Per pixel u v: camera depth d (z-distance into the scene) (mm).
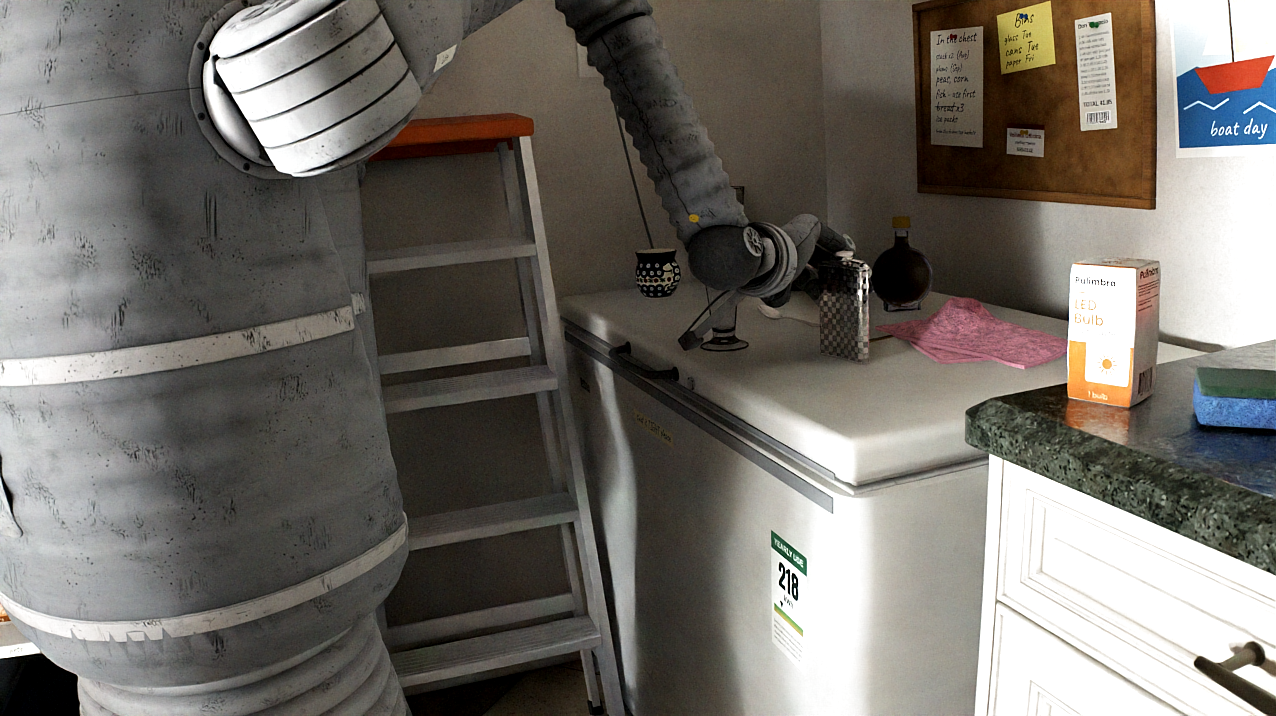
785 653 1092
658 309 1679
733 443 1159
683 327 1506
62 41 616
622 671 1813
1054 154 1443
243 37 606
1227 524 555
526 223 1785
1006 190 1555
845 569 944
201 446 688
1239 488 565
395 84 657
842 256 1201
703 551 1309
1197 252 1216
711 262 1032
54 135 618
